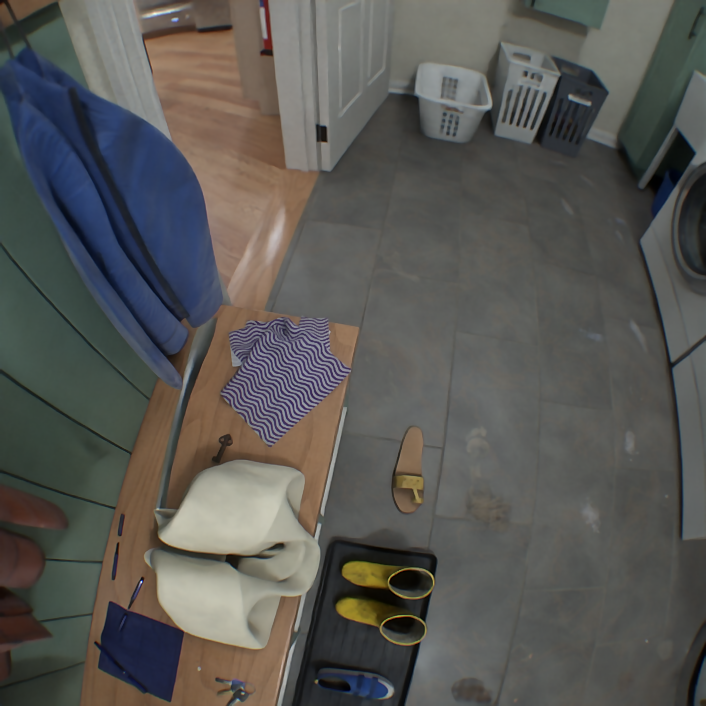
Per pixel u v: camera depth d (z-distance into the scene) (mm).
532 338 1318
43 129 256
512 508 1044
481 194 1674
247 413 691
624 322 1363
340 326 780
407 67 2003
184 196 491
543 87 1580
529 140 1913
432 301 1381
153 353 492
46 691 317
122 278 430
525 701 734
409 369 1257
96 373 527
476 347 1298
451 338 1312
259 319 785
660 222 1377
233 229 1541
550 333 1330
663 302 1348
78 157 307
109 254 399
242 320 784
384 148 1826
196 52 2732
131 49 396
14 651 283
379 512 1046
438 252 1492
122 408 609
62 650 384
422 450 1120
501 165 1802
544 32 1555
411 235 1531
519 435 1152
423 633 714
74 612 438
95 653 446
